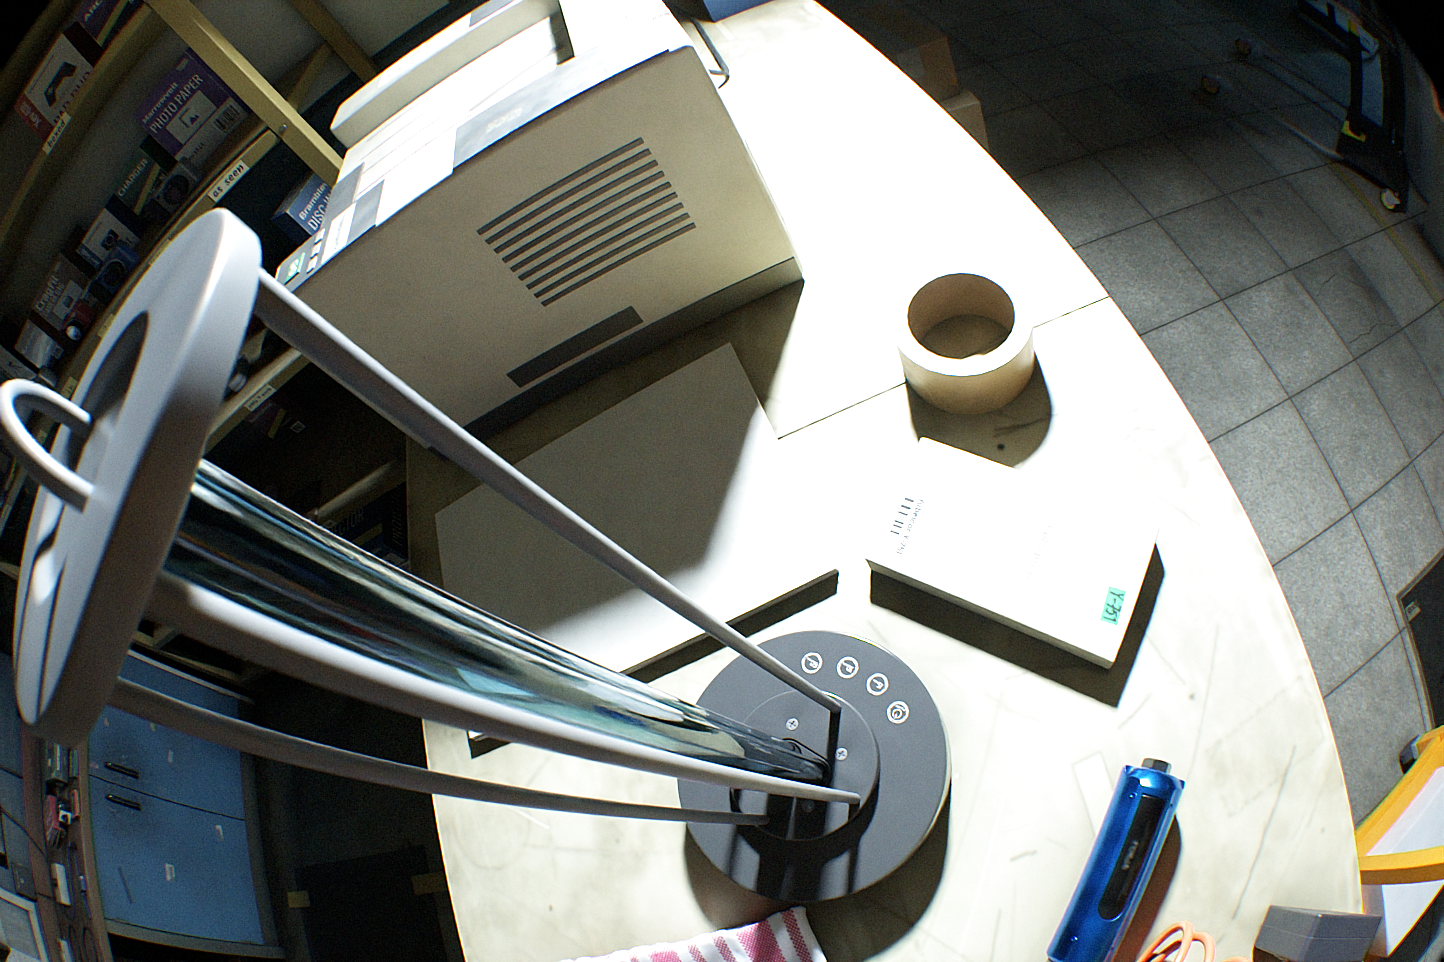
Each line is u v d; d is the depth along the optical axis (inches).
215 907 56.89
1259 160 54.87
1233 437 47.97
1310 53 55.60
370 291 18.60
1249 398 48.30
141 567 2.21
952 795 15.45
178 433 2.31
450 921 57.66
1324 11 56.20
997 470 17.25
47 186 26.60
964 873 14.58
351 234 17.36
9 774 47.24
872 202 23.31
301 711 75.26
